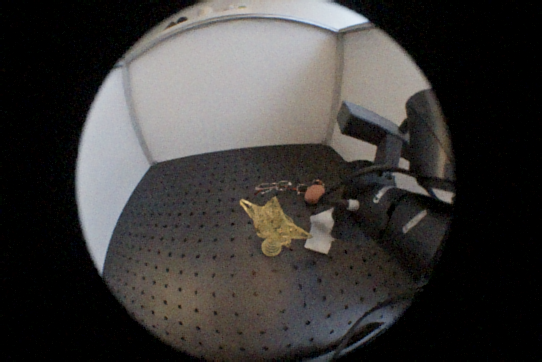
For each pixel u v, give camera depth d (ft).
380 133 0.284
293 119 2.163
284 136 2.379
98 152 0.701
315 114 2.124
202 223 1.220
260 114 2.034
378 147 0.323
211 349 0.299
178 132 1.948
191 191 1.570
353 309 0.518
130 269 0.635
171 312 0.482
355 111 0.286
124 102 1.047
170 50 0.900
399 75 0.533
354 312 0.492
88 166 0.512
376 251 0.868
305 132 2.366
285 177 1.747
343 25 1.879
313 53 1.325
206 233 1.137
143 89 1.170
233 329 0.493
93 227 0.500
